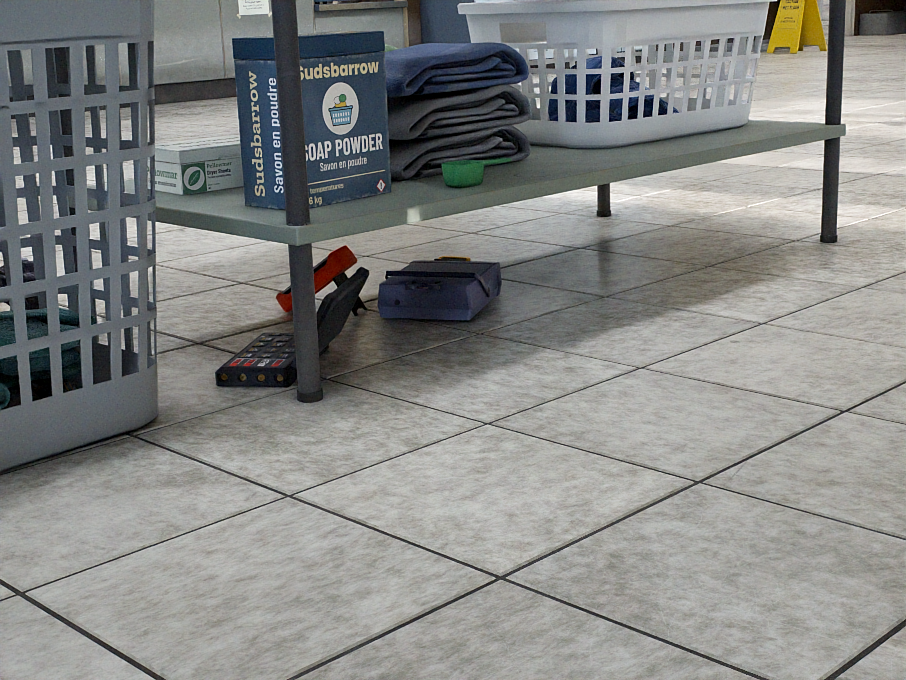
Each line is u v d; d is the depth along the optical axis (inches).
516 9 95.09
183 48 287.72
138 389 66.09
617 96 94.03
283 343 78.40
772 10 447.21
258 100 72.62
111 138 61.92
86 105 60.57
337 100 73.84
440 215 74.71
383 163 77.45
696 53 111.09
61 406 62.88
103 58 274.48
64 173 71.56
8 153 58.13
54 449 63.07
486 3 97.30
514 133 89.56
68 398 63.08
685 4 95.36
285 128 66.71
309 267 68.73
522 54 96.79
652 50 114.29
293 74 66.05
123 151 62.56
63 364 64.56
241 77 73.11
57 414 62.80
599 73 93.03
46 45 58.44
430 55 87.17
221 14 293.16
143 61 62.58
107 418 65.02
